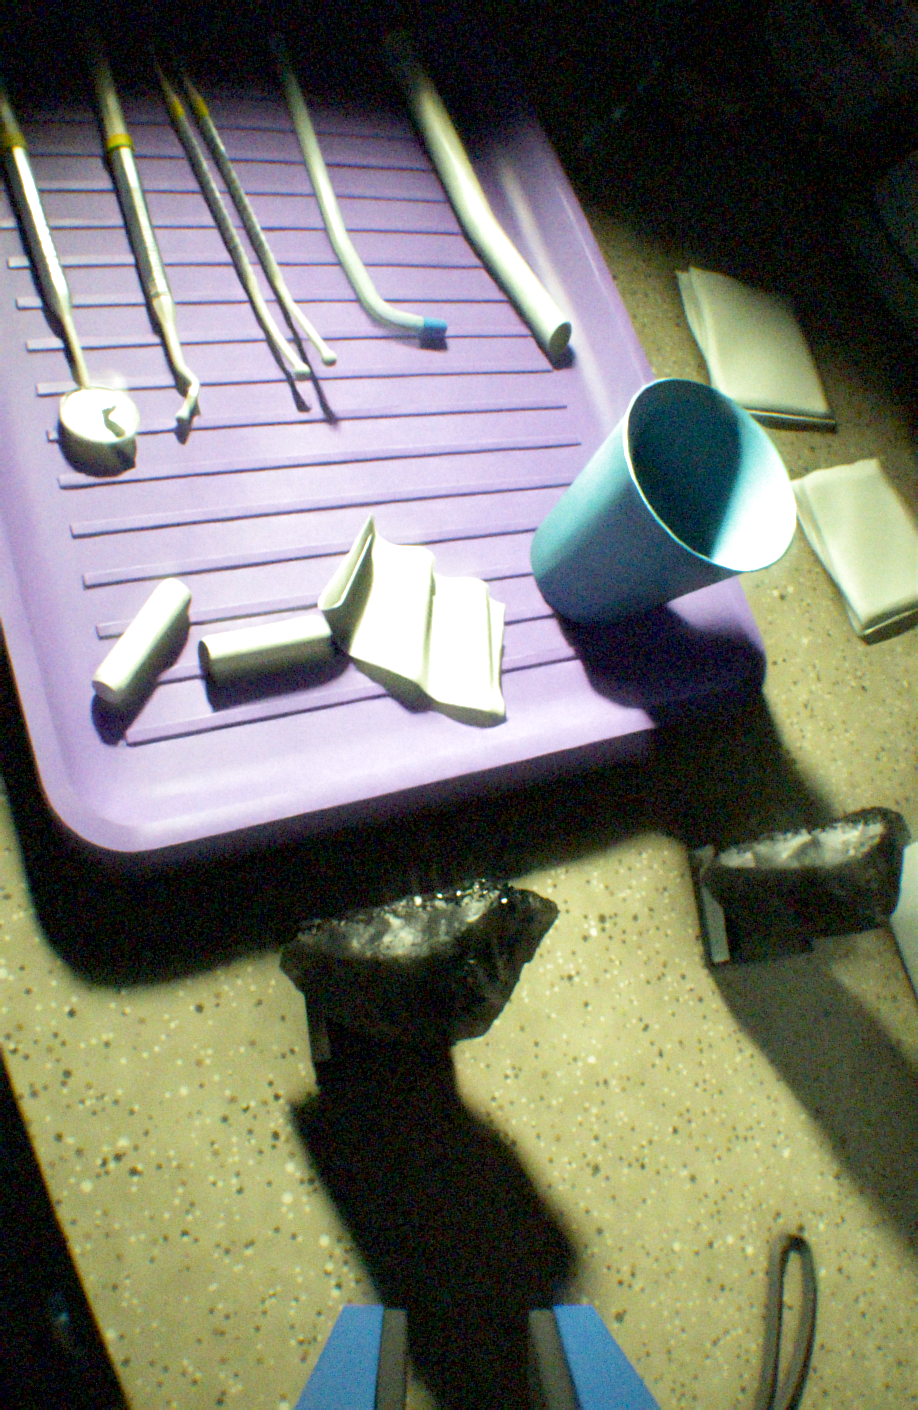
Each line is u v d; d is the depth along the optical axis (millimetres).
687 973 394
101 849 298
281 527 376
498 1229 333
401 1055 338
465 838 372
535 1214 340
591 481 375
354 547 374
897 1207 402
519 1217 337
